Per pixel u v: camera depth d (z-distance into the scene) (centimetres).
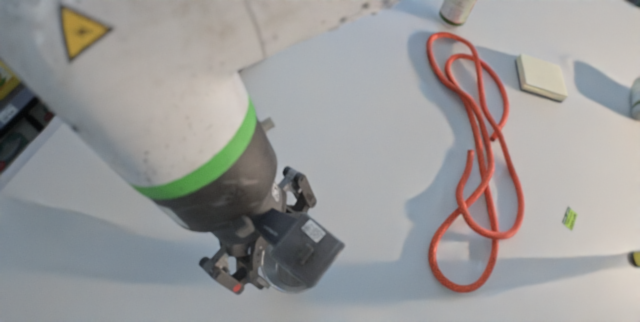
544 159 53.9
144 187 17.9
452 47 64.1
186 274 42.9
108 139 14.5
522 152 54.2
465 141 54.4
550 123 57.6
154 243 44.4
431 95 58.1
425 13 68.3
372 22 65.6
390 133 54.1
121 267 42.6
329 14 15.0
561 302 43.1
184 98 15.0
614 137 57.5
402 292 43.5
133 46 11.8
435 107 57.0
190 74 14.3
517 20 70.7
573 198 50.8
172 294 41.6
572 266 45.6
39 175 47.5
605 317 42.0
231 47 14.1
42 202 45.6
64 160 49.0
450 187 50.5
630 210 50.4
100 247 43.5
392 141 53.5
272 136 52.7
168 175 17.1
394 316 42.0
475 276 44.7
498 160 53.2
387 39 63.6
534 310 42.6
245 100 19.8
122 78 12.5
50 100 12.6
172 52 12.8
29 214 44.6
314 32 16.3
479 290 43.8
